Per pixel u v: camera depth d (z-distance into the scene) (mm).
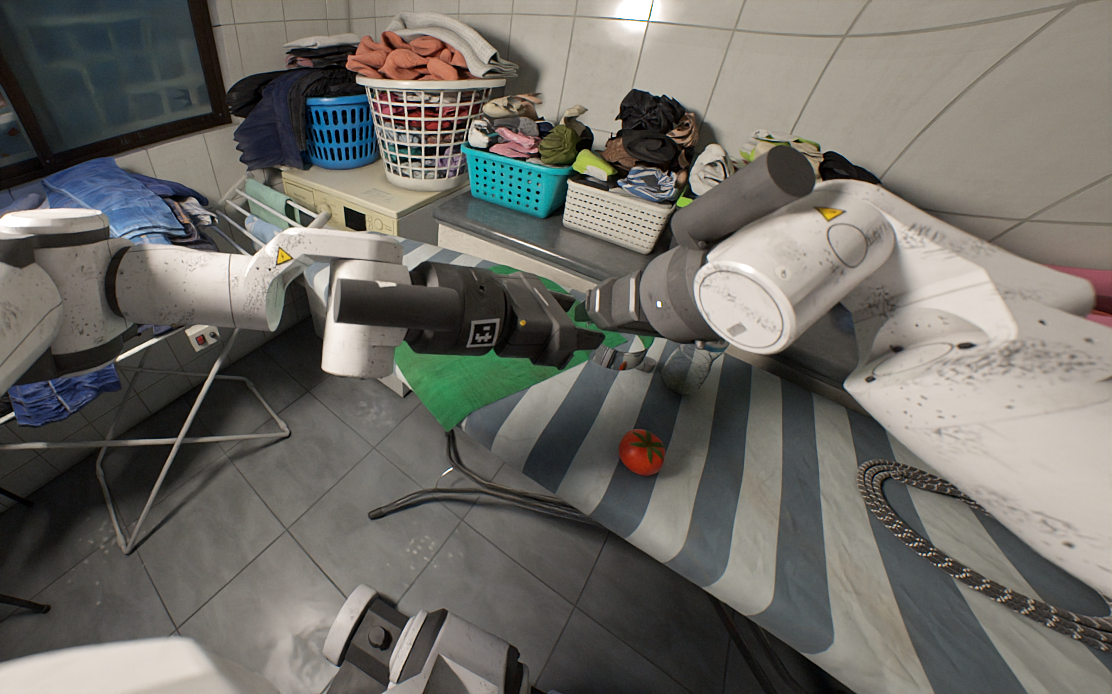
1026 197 590
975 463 147
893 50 595
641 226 743
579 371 587
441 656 426
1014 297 147
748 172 195
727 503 407
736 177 206
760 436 477
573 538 1120
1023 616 321
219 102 1276
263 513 1191
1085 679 297
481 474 1306
